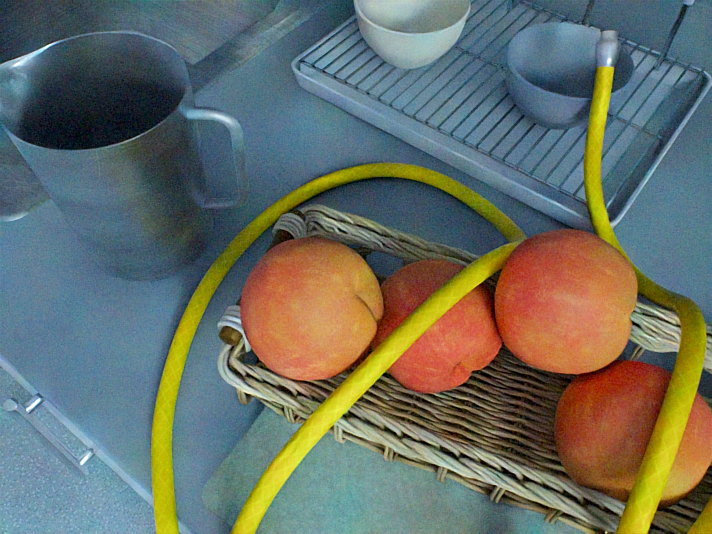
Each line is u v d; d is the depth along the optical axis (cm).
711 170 56.3
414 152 57.2
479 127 58.7
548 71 56.5
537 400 41.7
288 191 54.2
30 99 42.2
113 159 37.1
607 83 47.0
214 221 52.1
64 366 44.0
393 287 37.9
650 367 34.3
